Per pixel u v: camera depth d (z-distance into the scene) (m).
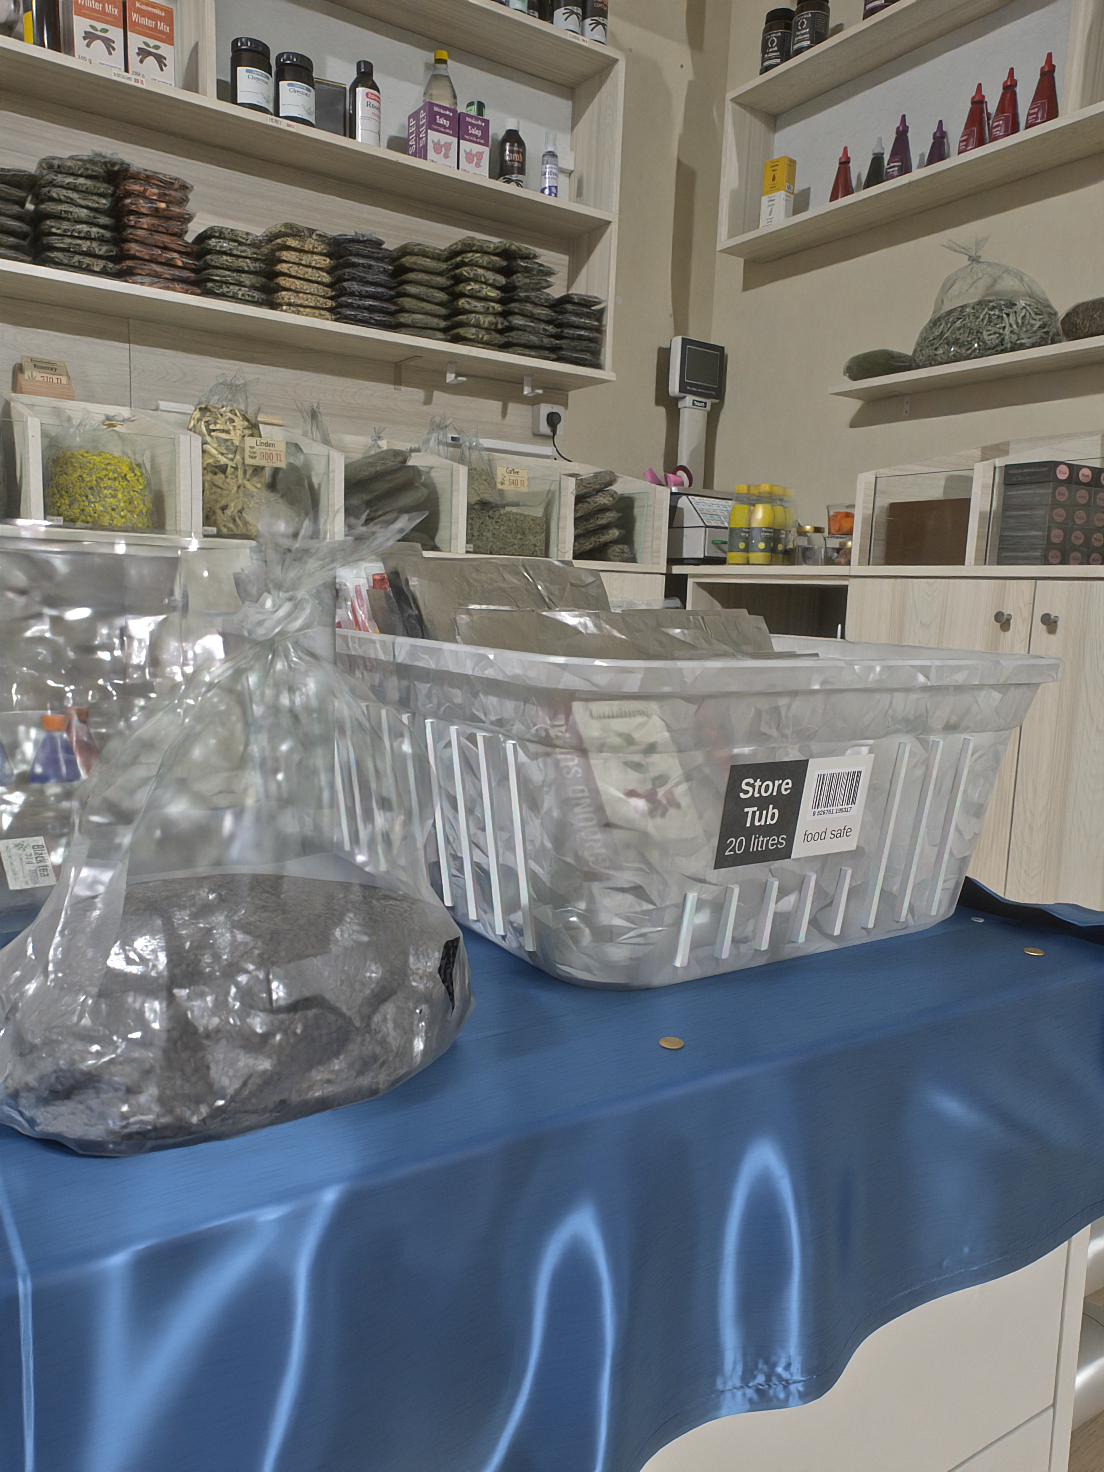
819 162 2.703
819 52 2.488
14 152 2.066
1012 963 0.561
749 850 0.500
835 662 0.479
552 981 0.508
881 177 2.457
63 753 1.990
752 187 2.806
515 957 0.538
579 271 2.715
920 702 0.532
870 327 2.602
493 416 2.695
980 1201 0.512
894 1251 0.495
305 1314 0.321
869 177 2.466
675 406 3.026
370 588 0.697
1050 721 1.772
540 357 2.544
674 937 0.490
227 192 2.282
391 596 0.649
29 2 1.920
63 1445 0.289
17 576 2.169
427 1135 0.362
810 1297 0.441
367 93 2.294
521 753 0.484
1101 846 1.712
